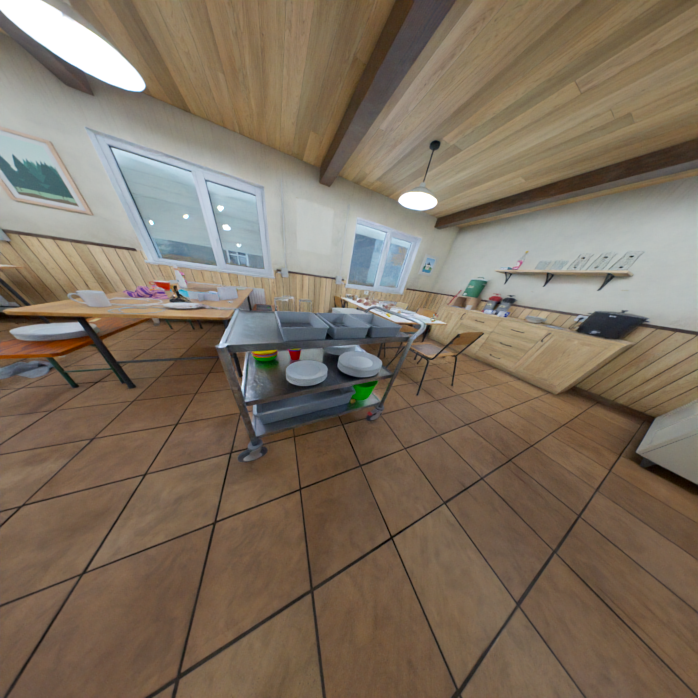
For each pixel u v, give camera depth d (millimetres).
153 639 418
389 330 729
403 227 2763
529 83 960
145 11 898
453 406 1458
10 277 1669
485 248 2792
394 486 813
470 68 933
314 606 491
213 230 2033
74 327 1004
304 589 514
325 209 2252
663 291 1534
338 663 422
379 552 606
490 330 2433
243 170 1799
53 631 411
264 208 2094
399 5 728
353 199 2297
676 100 940
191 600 473
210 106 1401
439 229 3013
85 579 480
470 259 3019
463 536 678
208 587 495
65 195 1508
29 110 1259
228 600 481
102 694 360
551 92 986
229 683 386
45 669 374
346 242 2587
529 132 1230
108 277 1907
